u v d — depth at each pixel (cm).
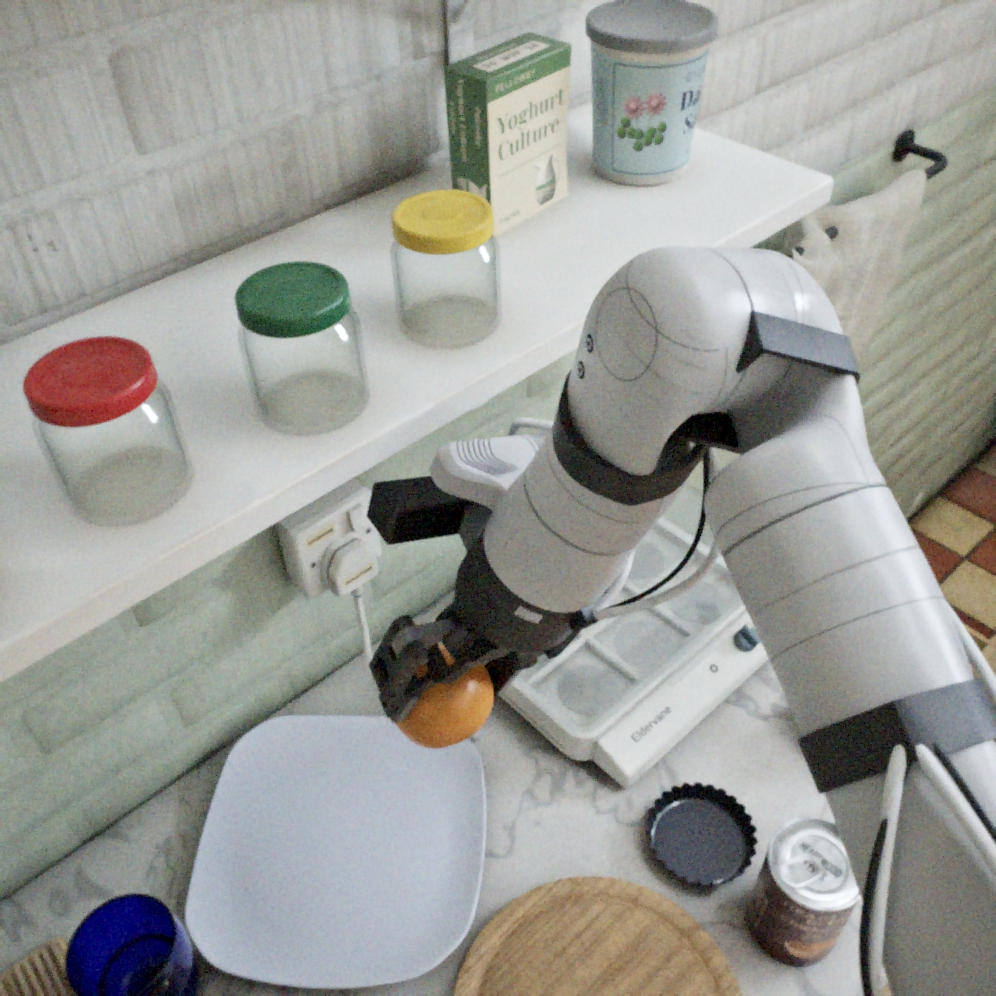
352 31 67.1
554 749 95.9
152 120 60.8
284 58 64.7
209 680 91.1
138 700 86.3
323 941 82.2
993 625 213.3
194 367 58.6
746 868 86.6
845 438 37.5
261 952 81.4
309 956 81.3
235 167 66.3
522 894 83.5
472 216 56.0
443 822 89.8
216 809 90.6
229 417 55.0
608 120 71.4
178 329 61.6
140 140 60.9
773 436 40.9
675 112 70.0
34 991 79.5
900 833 32.8
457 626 54.8
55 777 83.8
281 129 67.5
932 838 32.2
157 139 61.6
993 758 32.8
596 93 71.3
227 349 59.9
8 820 82.5
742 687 100.5
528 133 66.6
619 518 45.9
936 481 237.4
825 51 108.4
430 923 82.8
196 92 61.8
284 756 95.0
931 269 164.5
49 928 84.4
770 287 39.3
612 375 40.2
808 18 103.2
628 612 51.2
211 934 81.8
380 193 74.4
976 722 33.0
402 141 74.8
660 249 39.0
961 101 139.6
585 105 85.6
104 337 47.8
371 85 70.7
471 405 57.8
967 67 134.8
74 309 63.8
